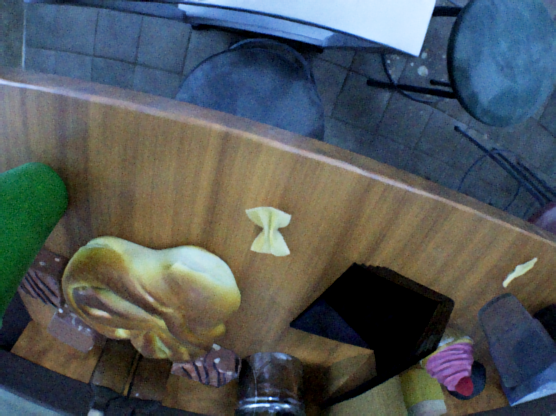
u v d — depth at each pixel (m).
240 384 0.269
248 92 0.444
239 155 0.166
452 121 1.053
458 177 1.198
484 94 0.436
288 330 0.264
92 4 0.296
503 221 0.200
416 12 0.236
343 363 0.296
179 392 0.291
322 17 0.243
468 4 0.368
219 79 0.431
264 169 0.171
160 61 0.919
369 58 0.931
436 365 0.247
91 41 0.849
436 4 0.805
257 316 0.251
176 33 0.868
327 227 0.196
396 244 0.206
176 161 0.167
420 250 0.210
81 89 0.146
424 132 1.083
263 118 0.468
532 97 0.430
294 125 0.477
